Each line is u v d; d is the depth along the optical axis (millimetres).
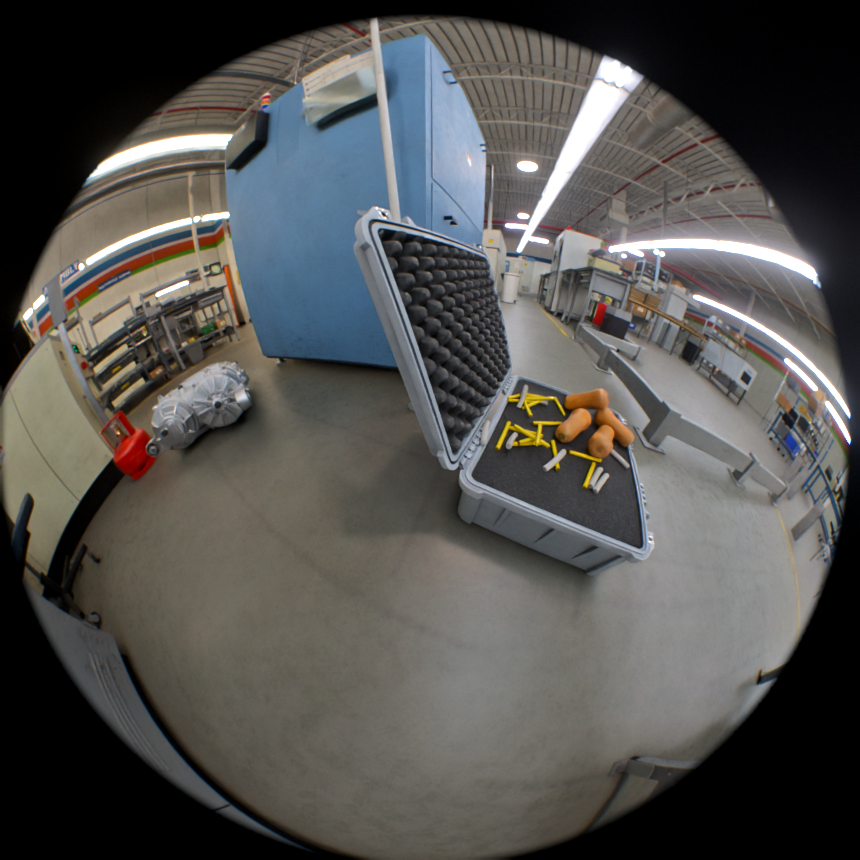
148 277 1357
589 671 185
